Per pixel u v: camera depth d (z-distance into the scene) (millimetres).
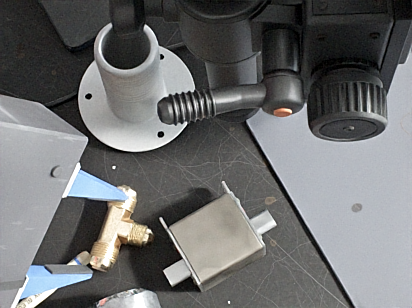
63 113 626
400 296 563
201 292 576
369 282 567
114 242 575
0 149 365
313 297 570
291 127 606
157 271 583
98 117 613
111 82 549
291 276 575
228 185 599
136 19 439
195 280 561
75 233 596
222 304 572
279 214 590
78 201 603
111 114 613
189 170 605
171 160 608
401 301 562
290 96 418
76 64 638
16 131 367
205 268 551
